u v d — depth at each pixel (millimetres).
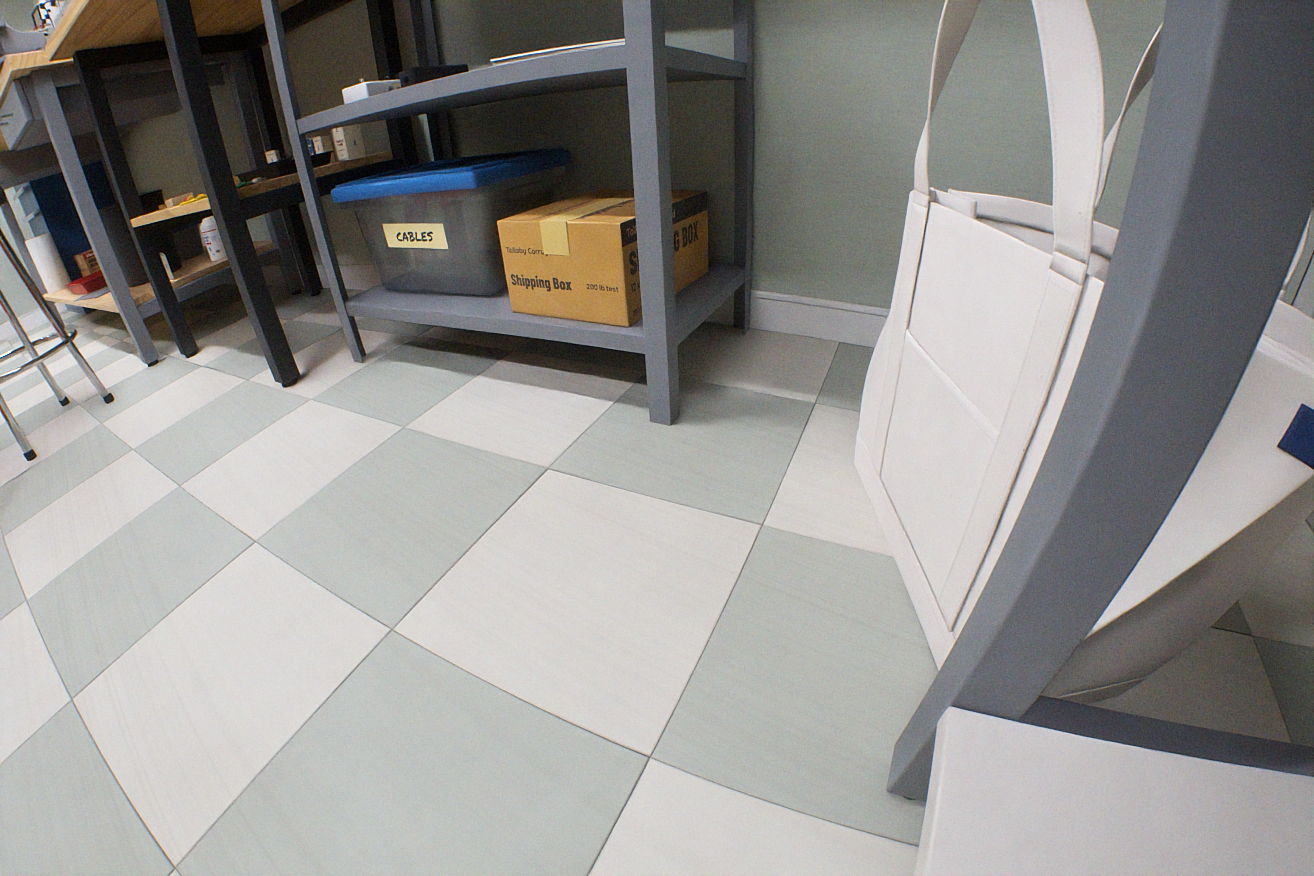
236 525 640
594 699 447
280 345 956
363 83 738
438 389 944
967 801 220
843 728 412
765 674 463
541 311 827
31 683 393
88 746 351
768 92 838
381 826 342
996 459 345
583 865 329
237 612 514
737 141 895
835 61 765
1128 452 158
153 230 1040
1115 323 154
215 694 424
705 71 656
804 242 970
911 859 316
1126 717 259
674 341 754
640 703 443
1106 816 198
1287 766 204
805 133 855
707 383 916
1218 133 98
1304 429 167
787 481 693
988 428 357
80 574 544
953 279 402
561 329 797
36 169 1354
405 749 400
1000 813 212
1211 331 125
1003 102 692
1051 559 194
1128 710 382
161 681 427
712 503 662
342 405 916
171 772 349
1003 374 339
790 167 901
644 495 681
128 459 796
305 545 609
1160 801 197
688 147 952
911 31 690
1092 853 185
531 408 869
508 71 594
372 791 365
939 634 445
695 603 536
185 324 1185
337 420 871
